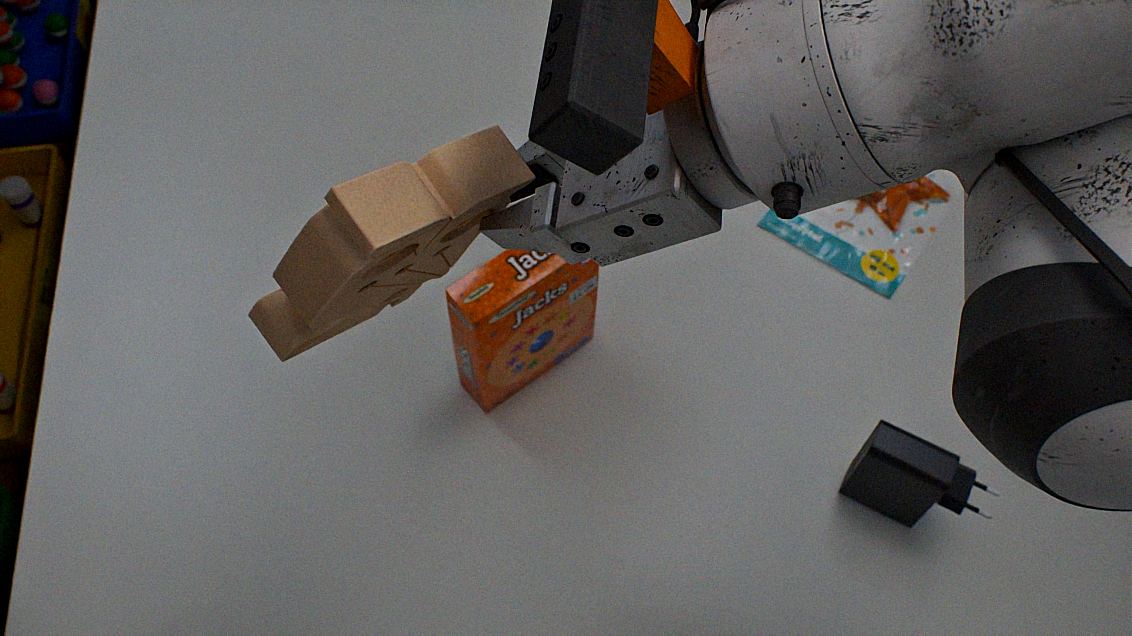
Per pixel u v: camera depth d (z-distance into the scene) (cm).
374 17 99.2
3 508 86.8
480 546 71.0
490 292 65.8
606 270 83.7
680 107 36.8
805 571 70.5
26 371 94.2
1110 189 31.3
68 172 111.2
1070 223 30.4
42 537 70.8
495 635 67.8
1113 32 28.1
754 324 81.2
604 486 73.6
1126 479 30.0
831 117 32.9
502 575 70.0
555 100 31.2
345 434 75.4
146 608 68.3
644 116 31.9
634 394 77.6
